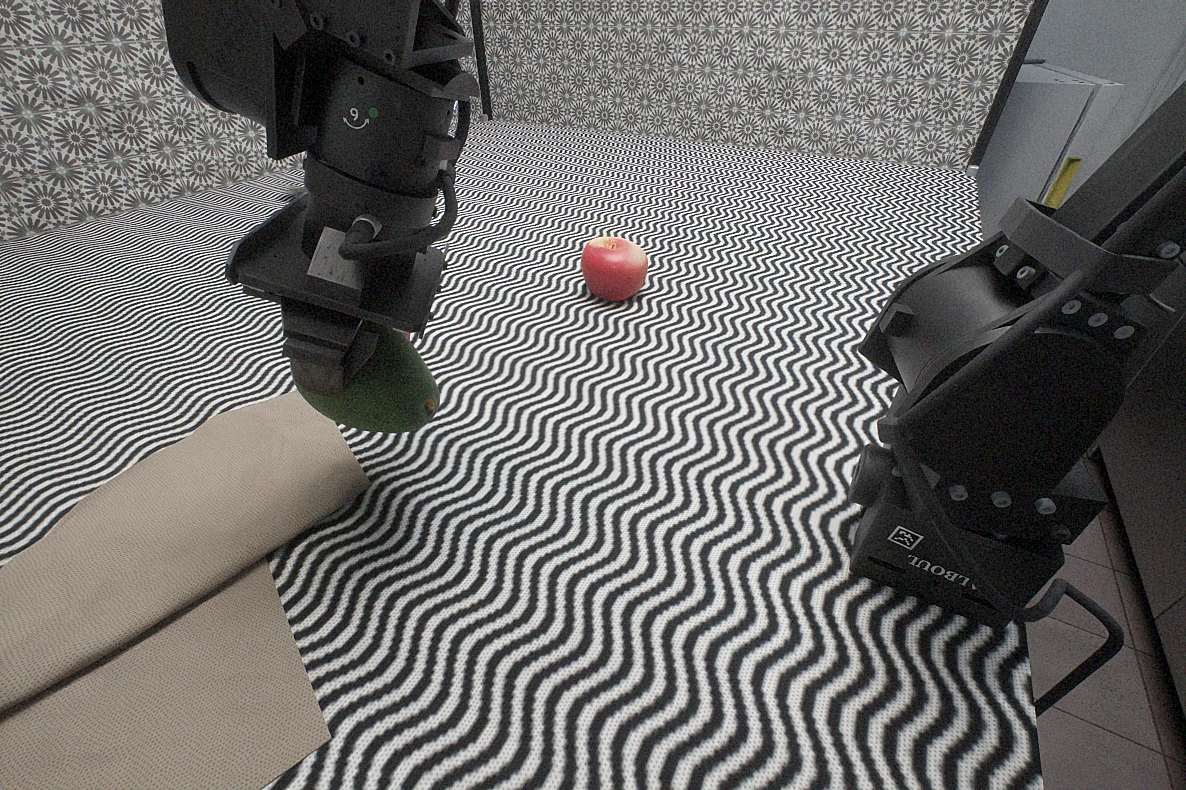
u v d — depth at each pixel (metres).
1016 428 0.229
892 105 1.095
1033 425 0.227
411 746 0.253
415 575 0.329
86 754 0.250
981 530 0.268
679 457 0.413
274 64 0.220
